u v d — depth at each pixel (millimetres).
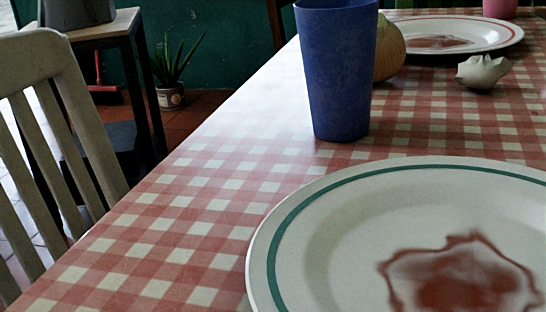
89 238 353
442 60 650
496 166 351
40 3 1584
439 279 274
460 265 284
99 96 2986
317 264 290
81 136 825
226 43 2908
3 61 683
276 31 1781
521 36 647
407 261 292
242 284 295
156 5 2932
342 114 440
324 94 435
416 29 781
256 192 390
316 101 445
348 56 413
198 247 332
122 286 303
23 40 716
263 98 582
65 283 310
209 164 441
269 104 562
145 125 1633
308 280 272
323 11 397
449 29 768
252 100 579
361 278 283
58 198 759
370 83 440
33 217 719
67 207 773
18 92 712
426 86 567
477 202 334
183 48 3005
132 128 1921
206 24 2892
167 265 318
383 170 364
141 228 359
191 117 2674
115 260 327
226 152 460
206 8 2849
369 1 439
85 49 1506
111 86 2937
